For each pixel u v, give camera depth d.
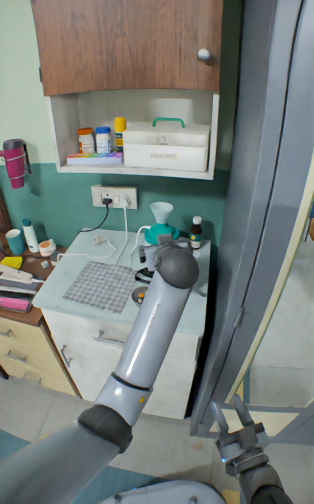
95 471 0.307
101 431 0.377
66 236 1.249
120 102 0.838
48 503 0.227
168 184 0.997
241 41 0.581
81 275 0.929
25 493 0.216
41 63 0.619
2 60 0.796
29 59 0.785
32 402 1.341
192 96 0.784
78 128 0.905
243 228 0.476
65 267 0.965
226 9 0.606
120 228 1.160
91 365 1.038
